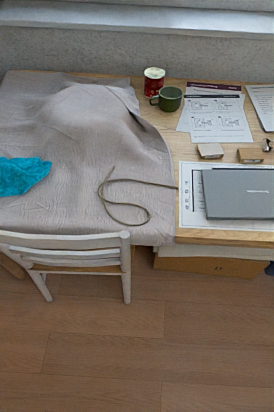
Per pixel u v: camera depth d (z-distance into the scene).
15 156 1.227
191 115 1.365
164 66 1.506
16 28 1.381
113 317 1.641
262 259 1.526
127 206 1.121
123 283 1.432
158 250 1.534
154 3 1.387
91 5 1.387
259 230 1.084
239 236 1.071
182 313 1.660
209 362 1.543
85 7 1.377
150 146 1.268
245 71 1.506
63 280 1.736
